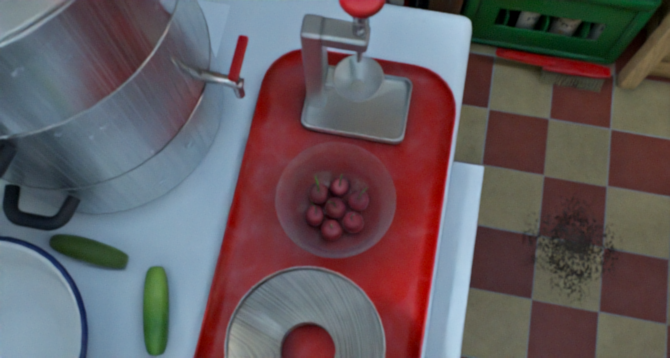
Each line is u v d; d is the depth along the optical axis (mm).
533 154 1594
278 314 604
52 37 390
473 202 694
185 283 654
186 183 687
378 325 574
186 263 661
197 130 641
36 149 496
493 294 1490
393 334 632
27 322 641
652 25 1662
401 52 732
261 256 658
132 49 458
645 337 1456
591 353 1447
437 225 653
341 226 666
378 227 665
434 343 649
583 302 1482
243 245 662
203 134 661
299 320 614
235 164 693
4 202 599
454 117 689
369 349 578
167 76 526
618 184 1567
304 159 689
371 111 700
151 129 554
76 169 545
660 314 1471
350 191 678
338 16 747
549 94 1643
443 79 703
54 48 398
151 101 525
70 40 402
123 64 459
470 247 679
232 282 650
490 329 1466
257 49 735
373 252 657
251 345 587
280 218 670
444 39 736
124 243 668
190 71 566
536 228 1537
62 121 467
